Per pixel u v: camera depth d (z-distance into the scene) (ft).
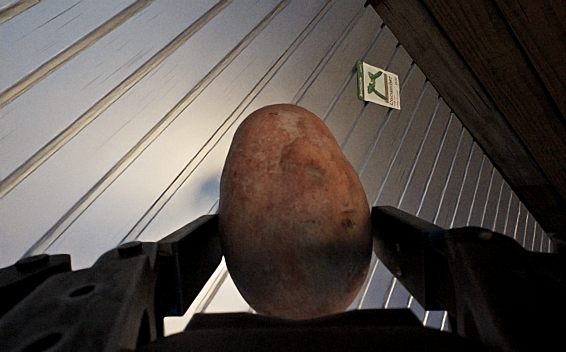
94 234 0.728
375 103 1.408
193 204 0.870
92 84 0.774
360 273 0.239
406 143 1.496
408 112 1.547
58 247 0.686
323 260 0.215
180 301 0.200
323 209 0.233
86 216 0.724
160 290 0.179
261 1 1.124
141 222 0.821
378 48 1.488
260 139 0.286
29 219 0.666
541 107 2.716
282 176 0.246
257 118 0.324
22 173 0.699
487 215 1.851
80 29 0.778
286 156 0.262
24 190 0.669
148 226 0.796
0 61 0.680
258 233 0.228
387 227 0.256
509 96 2.784
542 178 3.508
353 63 1.364
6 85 0.679
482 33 2.420
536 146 3.124
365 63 1.403
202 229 0.255
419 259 0.193
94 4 0.806
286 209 0.229
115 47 0.818
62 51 0.750
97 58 0.790
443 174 1.643
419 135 1.571
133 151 0.827
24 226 0.660
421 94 1.660
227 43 1.015
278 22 1.154
